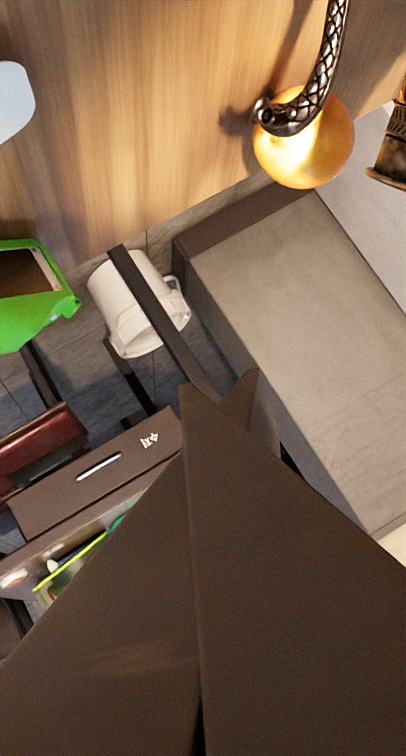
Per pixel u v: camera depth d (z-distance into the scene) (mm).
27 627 2327
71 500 1685
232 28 429
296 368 2400
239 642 52
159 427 1740
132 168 498
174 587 60
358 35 512
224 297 2460
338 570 56
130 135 464
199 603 57
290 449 2576
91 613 60
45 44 360
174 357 1833
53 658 56
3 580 1672
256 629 53
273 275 2487
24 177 441
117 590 61
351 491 2295
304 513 63
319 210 2560
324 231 2538
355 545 58
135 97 434
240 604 56
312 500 65
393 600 52
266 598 55
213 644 53
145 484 1695
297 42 478
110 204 523
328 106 490
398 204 2129
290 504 65
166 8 385
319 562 57
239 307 2452
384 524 2270
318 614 53
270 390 2421
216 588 58
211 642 53
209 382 1805
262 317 2445
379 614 51
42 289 485
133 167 498
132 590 61
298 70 508
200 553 63
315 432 2343
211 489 71
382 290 2485
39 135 416
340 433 2345
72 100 406
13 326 457
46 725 51
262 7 427
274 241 2522
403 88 347
